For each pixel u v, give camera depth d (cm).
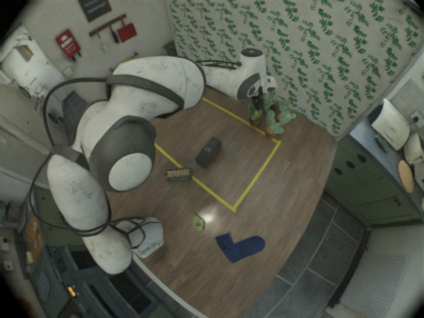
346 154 86.2
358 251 106.1
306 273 108.0
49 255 42.7
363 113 52.0
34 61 118.1
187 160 74.9
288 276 109.2
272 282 108.2
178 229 60.6
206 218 62.5
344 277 97.1
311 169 70.0
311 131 80.2
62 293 31.4
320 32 39.8
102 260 22.5
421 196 45.7
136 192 68.2
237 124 83.3
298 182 67.5
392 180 58.9
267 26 53.1
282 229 58.7
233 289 48.2
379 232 93.2
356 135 71.1
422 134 48.2
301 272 109.3
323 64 51.2
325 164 70.7
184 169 69.6
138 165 16.7
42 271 32.8
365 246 100.9
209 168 72.6
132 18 102.4
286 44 55.7
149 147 18.2
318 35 41.6
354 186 98.0
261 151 75.5
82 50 84.1
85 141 14.8
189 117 87.0
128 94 15.9
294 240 56.0
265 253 54.6
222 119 85.2
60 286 33.5
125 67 14.8
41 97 145.0
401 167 56.8
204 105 90.8
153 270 51.8
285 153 74.5
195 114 87.8
